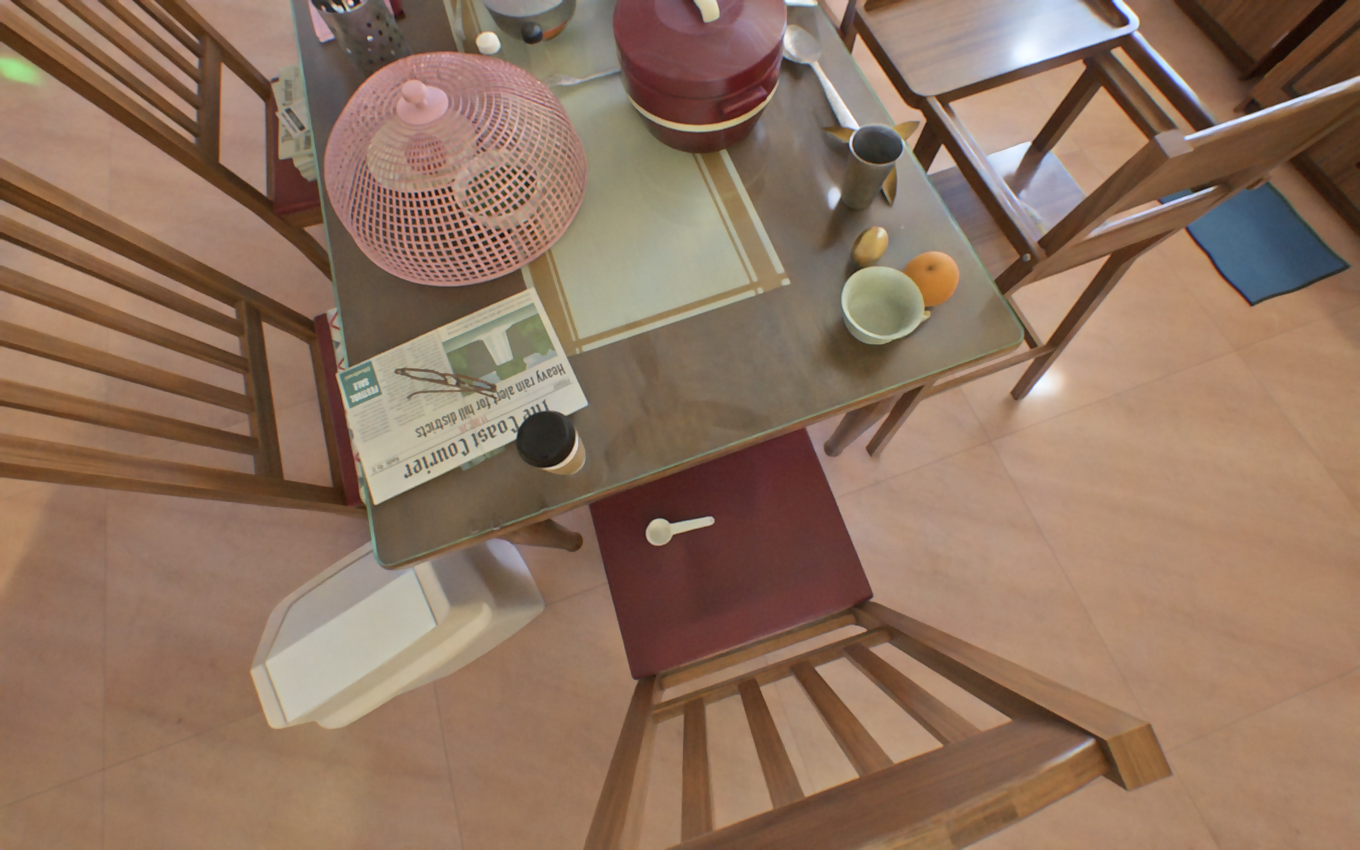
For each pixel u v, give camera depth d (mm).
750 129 783
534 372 684
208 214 1738
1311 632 1250
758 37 667
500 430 659
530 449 545
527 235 707
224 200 1754
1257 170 715
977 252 958
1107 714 375
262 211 1170
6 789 1222
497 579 1079
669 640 868
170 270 833
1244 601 1276
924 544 1339
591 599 1319
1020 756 366
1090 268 1580
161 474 676
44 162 1830
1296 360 1469
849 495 1384
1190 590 1287
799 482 946
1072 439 1415
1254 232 1597
